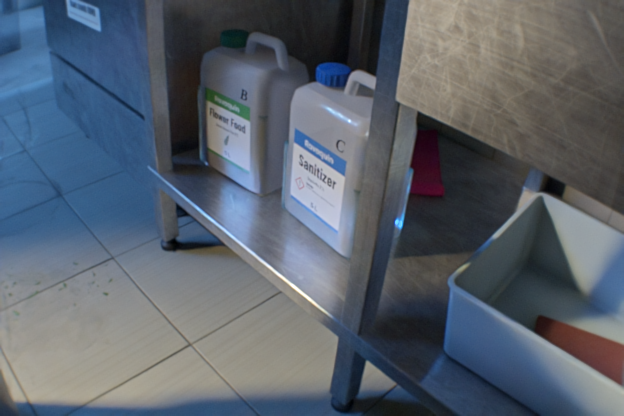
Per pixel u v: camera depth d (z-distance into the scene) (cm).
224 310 101.9
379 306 77.4
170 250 114.4
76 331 94.2
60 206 124.9
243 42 92.3
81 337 93.1
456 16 42.4
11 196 127.0
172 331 96.5
